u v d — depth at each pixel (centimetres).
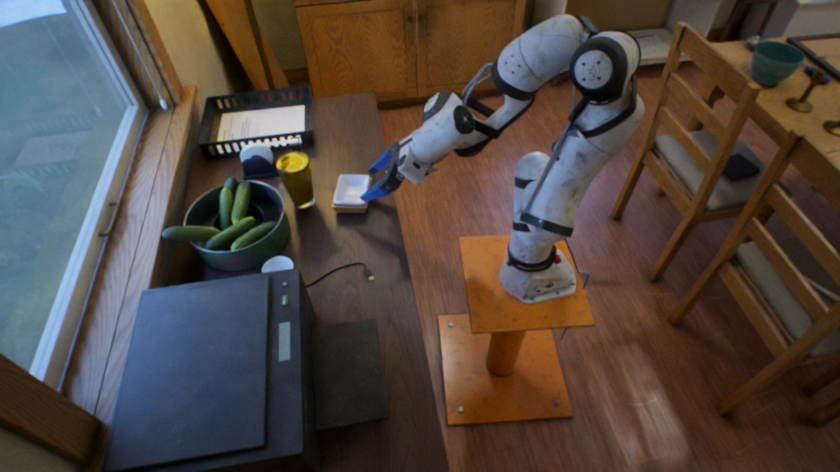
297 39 290.1
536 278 128.9
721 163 154.3
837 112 158.6
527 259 124.3
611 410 171.2
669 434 165.5
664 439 164.4
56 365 86.8
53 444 70.0
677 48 161.8
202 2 187.7
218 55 201.1
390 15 243.7
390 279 118.1
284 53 295.3
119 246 108.3
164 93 139.7
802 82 170.4
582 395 174.9
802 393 174.2
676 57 164.6
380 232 127.9
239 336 88.2
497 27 259.1
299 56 298.6
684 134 169.3
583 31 93.3
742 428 166.4
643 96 297.2
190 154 151.4
